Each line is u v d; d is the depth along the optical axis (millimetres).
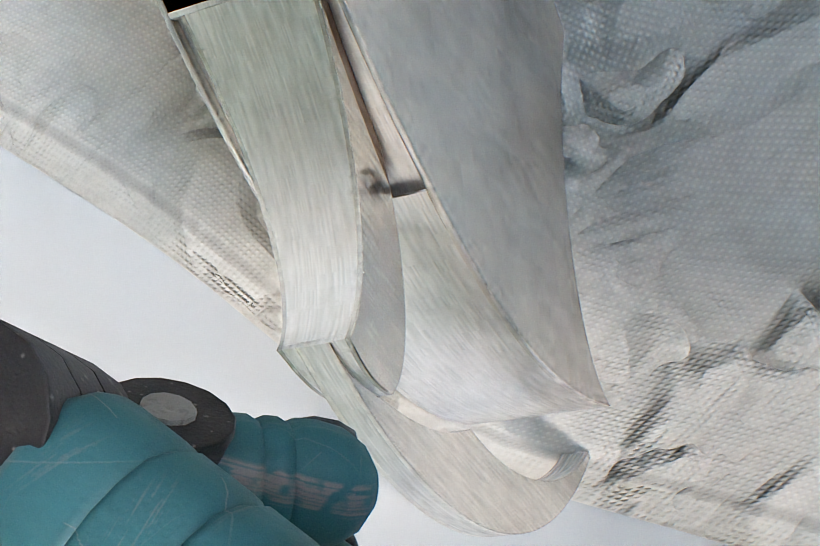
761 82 279
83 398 124
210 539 115
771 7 277
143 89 347
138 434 122
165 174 346
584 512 307
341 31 223
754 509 289
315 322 227
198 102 340
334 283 228
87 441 121
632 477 300
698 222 288
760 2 278
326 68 223
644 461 298
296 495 166
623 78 292
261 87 229
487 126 256
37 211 367
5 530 121
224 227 340
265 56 226
